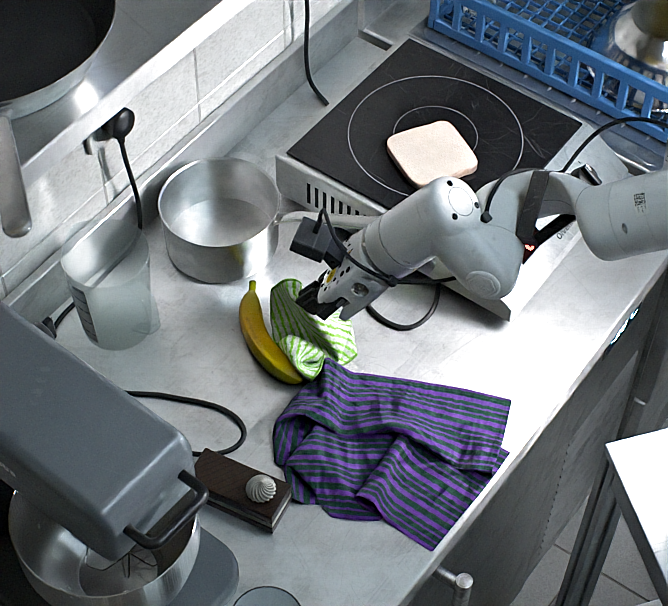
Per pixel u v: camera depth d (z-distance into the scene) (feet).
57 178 5.872
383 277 5.361
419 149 6.404
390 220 5.260
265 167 6.816
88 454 4.435
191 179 6.509
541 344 6.162
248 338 6.078
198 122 6.614
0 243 5.753
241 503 5.508
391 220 5.253
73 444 4.457
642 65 6.981
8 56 4.338
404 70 6.795
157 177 6.435
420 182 6.276
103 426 4.501
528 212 5.192
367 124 6.561
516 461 5.870
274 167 6.816
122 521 4.367
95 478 4.380
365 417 5.867
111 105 4.287
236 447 5.805
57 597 4.795
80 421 4.512
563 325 6.227
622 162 6.882
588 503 6.749
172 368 6.075
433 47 6.926
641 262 6.456
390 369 6.077
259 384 6.025
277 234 6.415
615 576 8.638
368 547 5.540
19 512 5.054
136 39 4.408
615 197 4.845
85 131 4.239
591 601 8.531
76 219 6.149
